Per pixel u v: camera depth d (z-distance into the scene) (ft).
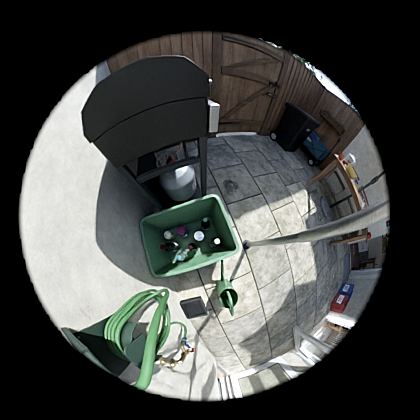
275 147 4.351
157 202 1.907
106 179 1.208
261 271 2.642
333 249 2.548
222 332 1.994
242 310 2.266
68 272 0.271
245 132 4.667
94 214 0.873
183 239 2.959
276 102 2.290
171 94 0.403
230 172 3.664
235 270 2.692
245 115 3.347
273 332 1.740
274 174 3.698
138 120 0.507
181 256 2.193
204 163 1.369
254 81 1.443
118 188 1.561
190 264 1.977
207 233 3.006
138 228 2.009
